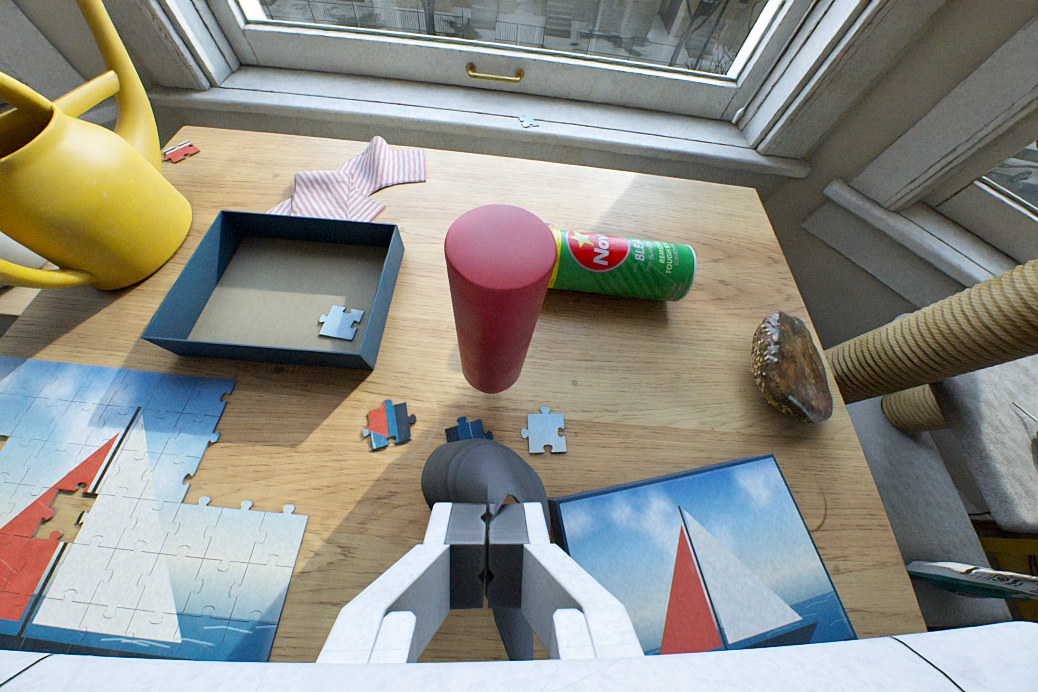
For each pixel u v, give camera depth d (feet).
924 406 2.001
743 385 1.142
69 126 0.909
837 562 0.904
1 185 0.807
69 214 0.903
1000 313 1.043
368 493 0.901
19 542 0.771
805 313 1.313
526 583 0.240
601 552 0.778
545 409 1.041
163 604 0.746
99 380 0.970
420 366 1.083
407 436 0.971
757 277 1.382
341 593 0.794
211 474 0.889
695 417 1.074
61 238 0.916
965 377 1.392
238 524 0.835
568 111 2.367
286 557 0.812
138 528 0.810
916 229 2.087
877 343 1.418
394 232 1.162
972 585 1.475
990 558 3.102
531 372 1.103
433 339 1.131
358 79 2.360
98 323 1.061
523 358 0.754
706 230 1.490
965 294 1.159
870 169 2.106
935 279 2.152
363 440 0.963
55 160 0.867
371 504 0.889
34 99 0.857
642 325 1.224
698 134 2.370
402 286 1.221
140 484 0.856
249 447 0.929
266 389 1.008
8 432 0.881
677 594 0.749
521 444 0.993
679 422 1.062
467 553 0.242
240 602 0.762
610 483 0.961
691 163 2.441
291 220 1.178
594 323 1.211
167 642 0.716
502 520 0.267
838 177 2.291
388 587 0.198
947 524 1.911
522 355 0.715
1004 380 1.408
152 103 2.171
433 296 1.211
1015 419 1.317
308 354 0.959
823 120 2.074
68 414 0.918
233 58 2.268
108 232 0.995
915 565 1.755
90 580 0.752
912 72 1.780
